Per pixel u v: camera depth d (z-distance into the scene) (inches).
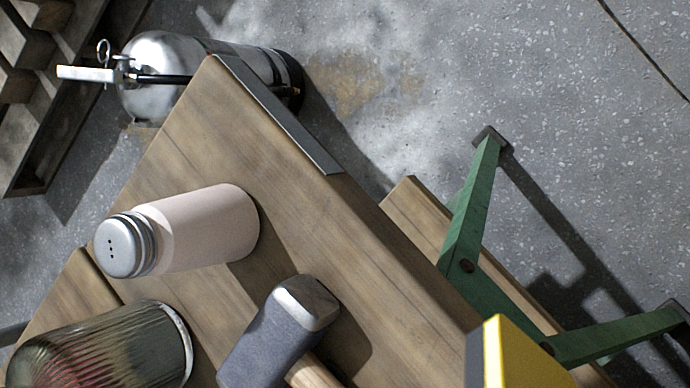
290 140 16.13
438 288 15.09
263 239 16.69
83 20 58.35
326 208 15.57
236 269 17.28
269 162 16.32
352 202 15.68
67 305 21.29
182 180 17.96
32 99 63.49
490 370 3.45
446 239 26.84
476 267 23.31
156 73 40.00
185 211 14.52
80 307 20.94
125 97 41.69
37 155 71.80
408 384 14.92
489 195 32.49
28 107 63.96
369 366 15.42
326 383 14.94
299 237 16.08
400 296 14.78
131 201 19.14
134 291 19.51
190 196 15.23
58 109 69.02
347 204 15.43
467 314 15.02
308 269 16.05
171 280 18.62
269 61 49.17
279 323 14.70
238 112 16.66
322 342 16.07
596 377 31.96
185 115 17.64
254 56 47.73
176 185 18.11
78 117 67.45
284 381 15.79
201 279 18.00
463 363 14.14
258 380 15.24
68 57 59.99
